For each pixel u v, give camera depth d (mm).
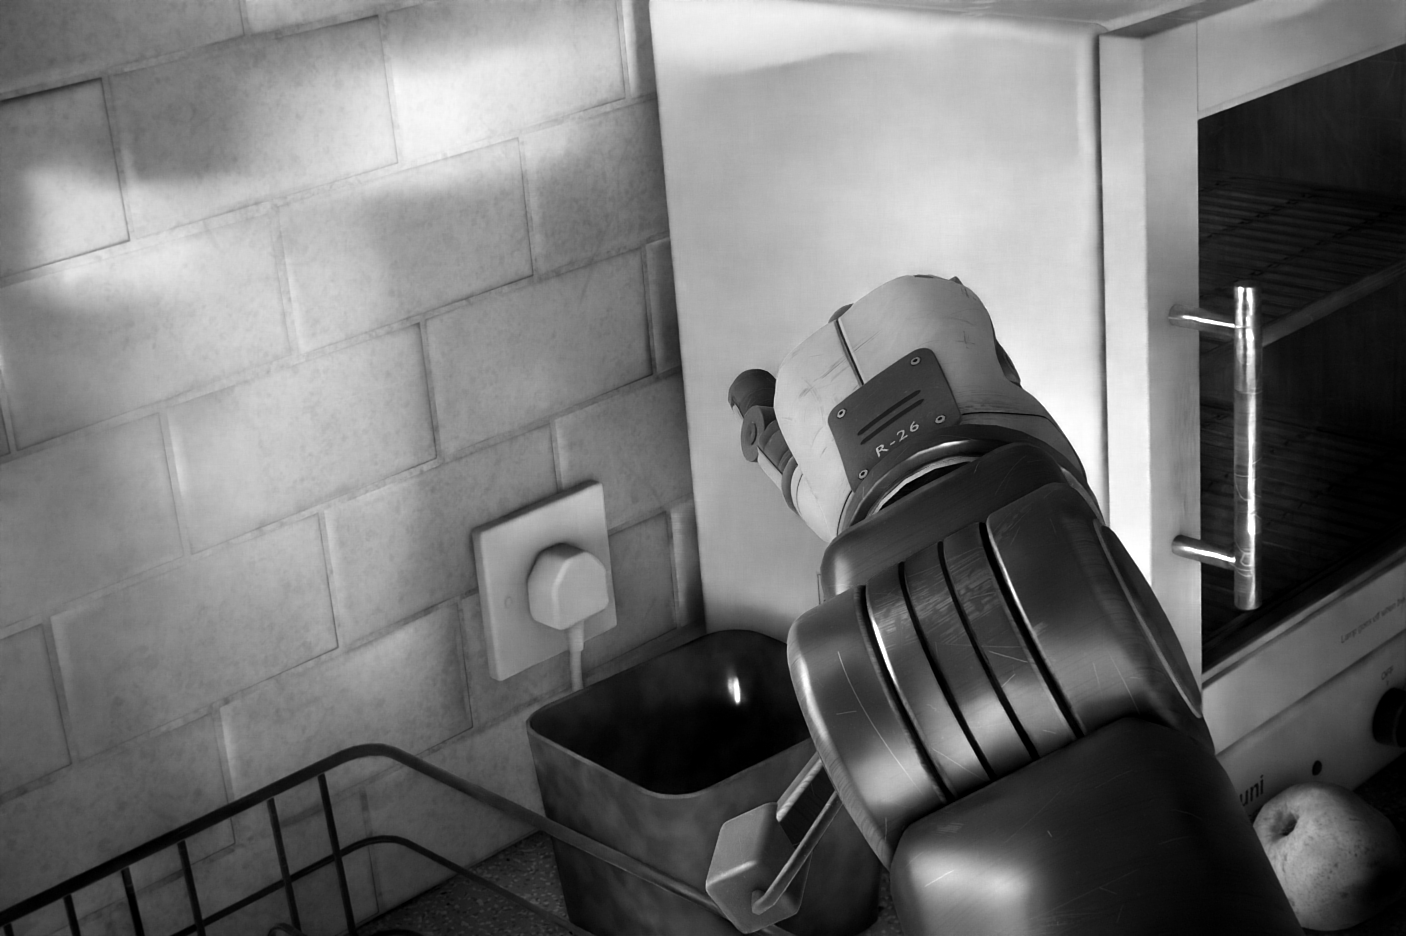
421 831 1239
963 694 465
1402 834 1224
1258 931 420
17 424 1025
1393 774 1283
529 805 1291
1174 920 417
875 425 610
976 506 531
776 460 681
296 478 1135
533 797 1292
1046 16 1028
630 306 1268
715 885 548
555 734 1176
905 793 469
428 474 1193
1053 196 1031
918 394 608
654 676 1212
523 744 1278
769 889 537
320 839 1192
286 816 1174
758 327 1198
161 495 1084
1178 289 1030
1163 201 1008
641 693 1208
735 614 1284
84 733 1081
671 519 1326
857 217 1123
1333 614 1186
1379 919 1153
